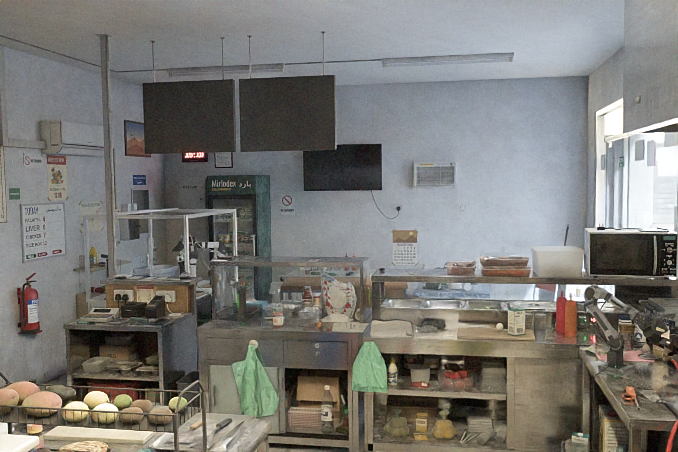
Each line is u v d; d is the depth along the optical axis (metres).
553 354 4.002
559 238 7.719
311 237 8.259
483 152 7.808
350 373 4.374
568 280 4.344
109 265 5.314
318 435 4.464
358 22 4.888
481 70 7.099
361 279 4.590
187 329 5.032
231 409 4.554
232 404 4.550
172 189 8.551
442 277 4.493
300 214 8.264
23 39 5.315
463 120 7.825
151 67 6.664
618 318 4.318
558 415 4.028
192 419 2.687
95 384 4.871
